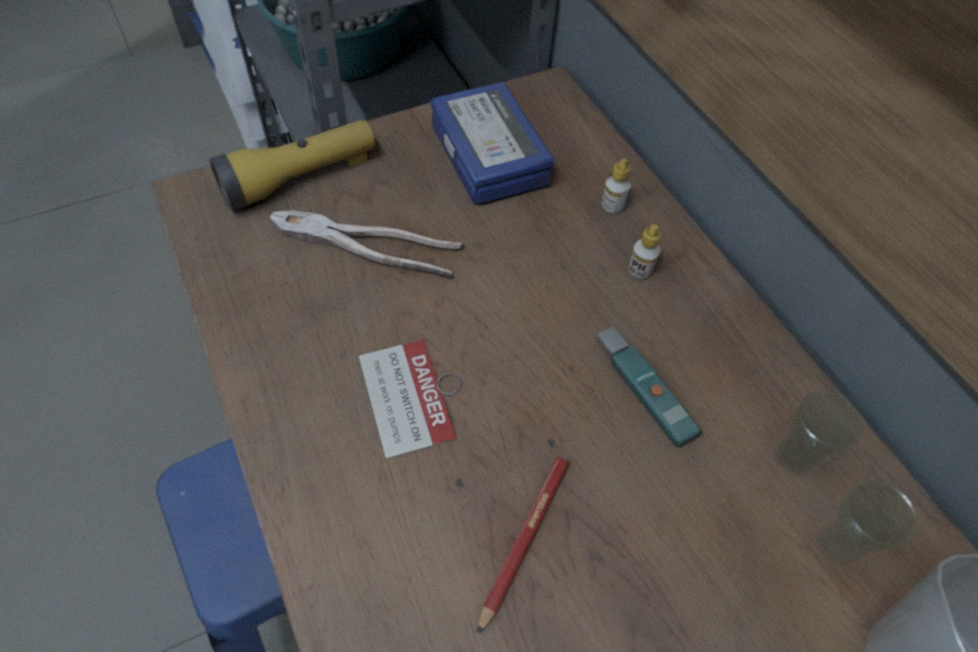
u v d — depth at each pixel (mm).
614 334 771
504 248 852
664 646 610
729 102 770
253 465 691
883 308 693
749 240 838
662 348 779
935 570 652
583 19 996
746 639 615
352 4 896
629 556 652
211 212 871
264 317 787
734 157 812
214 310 791
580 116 989
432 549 651
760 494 689
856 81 618
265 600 939
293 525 659
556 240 861
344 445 705
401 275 825
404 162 929
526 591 632
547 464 700
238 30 1610
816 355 802
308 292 808
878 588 642
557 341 780
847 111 637
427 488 683
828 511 681
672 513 676
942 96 554
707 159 856
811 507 683
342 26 1410
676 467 702
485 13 1277
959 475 679
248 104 1867
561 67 1048
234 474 1036
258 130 1864
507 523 666
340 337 775
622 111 987
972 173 553
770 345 785
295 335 775
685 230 876
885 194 631
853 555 658
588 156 944
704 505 681
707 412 737
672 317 802
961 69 533
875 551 661
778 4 666
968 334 605
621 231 872
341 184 904
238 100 1772
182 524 992
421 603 624
